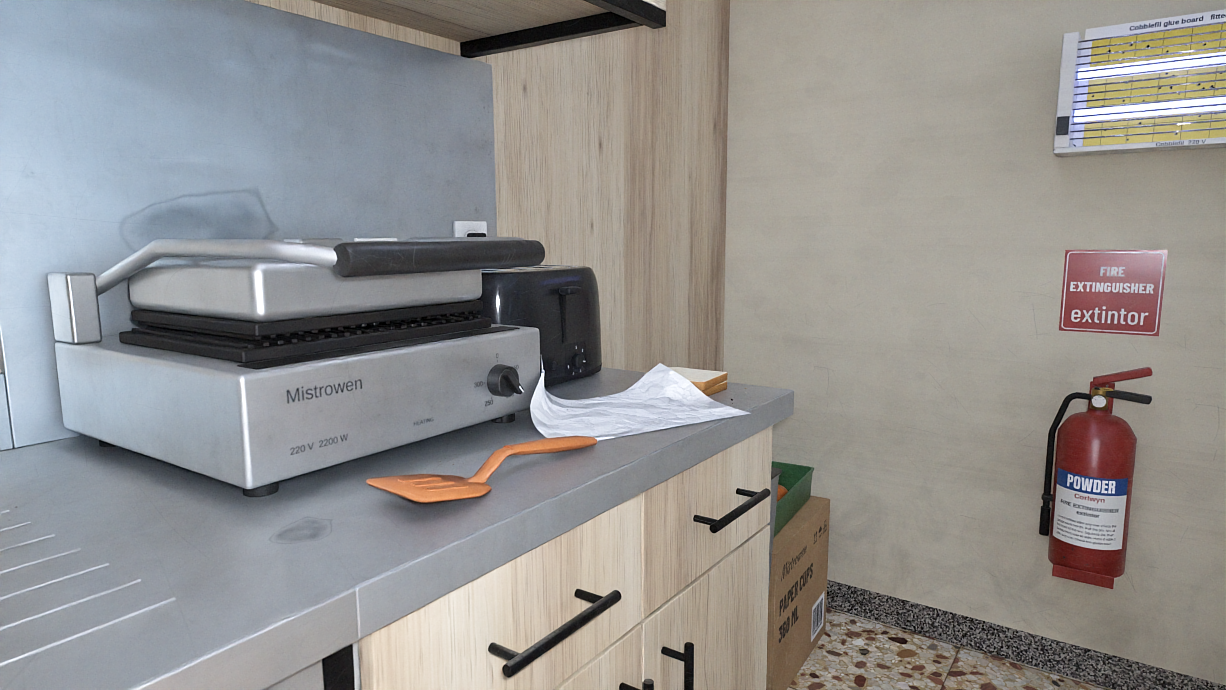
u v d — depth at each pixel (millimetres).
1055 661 2001
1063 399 1914
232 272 748
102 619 499
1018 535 2013
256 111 1102
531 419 1022
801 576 1967
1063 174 1855
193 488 753
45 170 902
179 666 445
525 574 728
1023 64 1875
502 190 1552
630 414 1040
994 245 1960
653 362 2091
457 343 884
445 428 878
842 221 2174
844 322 2207
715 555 1068
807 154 2208
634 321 1996
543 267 1303
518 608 724
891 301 2124
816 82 2168
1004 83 1903
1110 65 1699
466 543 626
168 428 759
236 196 1088
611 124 1842
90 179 940
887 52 2050
